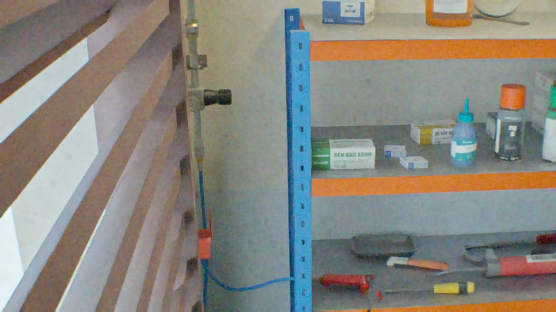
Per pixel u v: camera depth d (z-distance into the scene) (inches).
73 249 22.93
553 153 68.87
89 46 50.49
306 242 68.98
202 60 79.22
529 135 77.85
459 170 67.94
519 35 64.05
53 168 55.27
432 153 72.75
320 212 86.25
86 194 25.00
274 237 87.20
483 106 82.28
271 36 78.71
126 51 33.38
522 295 73.20
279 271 88.87
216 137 82.55
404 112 82.24
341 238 87.55
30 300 18.34
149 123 52.64
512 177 67.48
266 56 79.47
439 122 77.00
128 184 49.55
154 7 42.66
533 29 67.30
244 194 85.11
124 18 49.89
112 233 40.67
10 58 23.98
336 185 67.15
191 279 57.26
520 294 73.41
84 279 37.07
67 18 29.61
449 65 80.47
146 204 37.88
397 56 63.07
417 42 62.68
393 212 86.58
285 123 82.24
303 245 69.08
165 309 43.11
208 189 84.75
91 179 38.30
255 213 86.01
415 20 72.71
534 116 79.63
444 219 87.15
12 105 53.39
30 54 28.96
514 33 65.08
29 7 19.03
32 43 26.07
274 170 84.18
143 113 37.88
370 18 72.05
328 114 82.03
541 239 83.63
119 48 31.70
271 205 85.72
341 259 82.26
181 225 53.38
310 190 67.12
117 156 30.69
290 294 88.54
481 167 68.58
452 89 81.46
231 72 79.97
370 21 72.27
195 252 56.43
